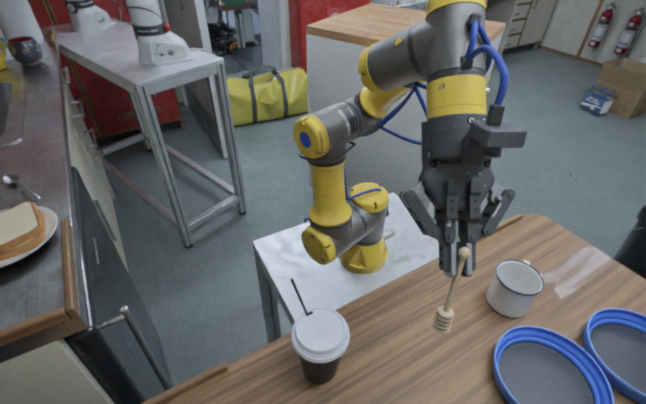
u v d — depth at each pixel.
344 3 3.176
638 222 1.630
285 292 0.868
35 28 1.492
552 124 3.030
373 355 0.668
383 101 0.630
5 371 0.514
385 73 0.463
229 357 1.434
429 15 0.404
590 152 2.690
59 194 0.743
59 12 2.090
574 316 0.739
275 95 2.859
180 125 2.883
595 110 3.144
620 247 1.783
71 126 1.430
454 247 0.402
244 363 0.652
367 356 0.666
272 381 0.629
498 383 0.622
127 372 0.693
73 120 1.544
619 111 3.160
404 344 0.686
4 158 0.842
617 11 3.879
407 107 1.656
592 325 0.709
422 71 0.434
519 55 4.437
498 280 0.715
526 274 0.747
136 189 2.029
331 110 0.643
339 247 0.759
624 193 2.307
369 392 0.617
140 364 0.848
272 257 0.953
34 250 0.597
